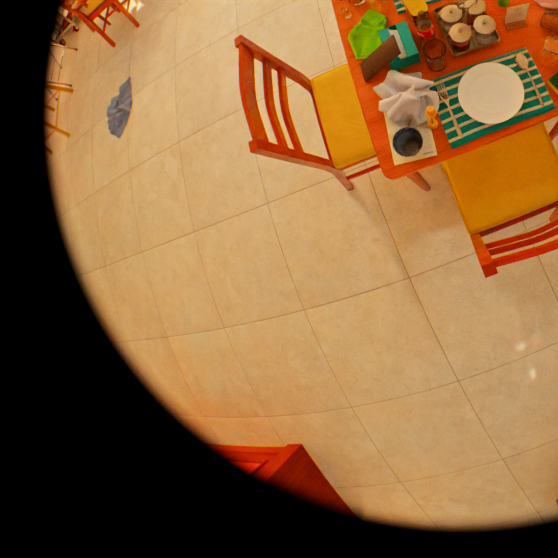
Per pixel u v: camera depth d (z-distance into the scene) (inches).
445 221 67.47
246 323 60.49
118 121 74.17
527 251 32.92
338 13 47.53
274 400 54.64
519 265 64.56
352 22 46.97
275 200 69.04
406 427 53.83
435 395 56.45
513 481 48.18
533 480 48.00
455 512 44.82
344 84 57.05
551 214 67.32
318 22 81.61
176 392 52.14
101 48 85.21
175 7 86.98
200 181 70.26
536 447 51.41
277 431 51.71
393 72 42.90
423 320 61.63
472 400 55.97
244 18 83.36
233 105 75.80
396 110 39.76
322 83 57.12
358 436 52.68
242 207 68.50
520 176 51.93
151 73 80.01
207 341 58.26
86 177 70.29
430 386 57.13
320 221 67.69
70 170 70.95
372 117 42.83
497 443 52.20
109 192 69.00
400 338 60.47
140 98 77.69
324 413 54.35
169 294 61.30
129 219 66.83
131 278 61.69
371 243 66.36
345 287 63.65
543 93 43.11
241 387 55.06
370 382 57.29
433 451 51.70
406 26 43.77
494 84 43.22
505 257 33.01
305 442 51.24
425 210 68.18
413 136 40.46
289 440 51.07
